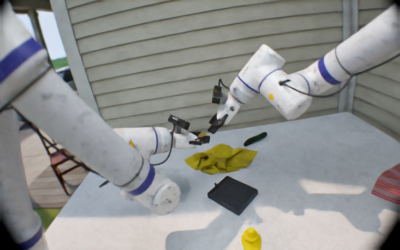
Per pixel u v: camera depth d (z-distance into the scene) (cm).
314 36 135.3
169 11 128.5
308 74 60.8
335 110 157.1
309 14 130.2
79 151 37.8
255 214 76.1
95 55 138.3
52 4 122.7
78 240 75.1
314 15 130.3
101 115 155.2
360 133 112.3
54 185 241.8
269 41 136.7
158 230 76.3
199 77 145.9
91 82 145.8
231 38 135.2
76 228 81.3
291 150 111.0
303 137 121.0
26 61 27.6
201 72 143.8
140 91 148.8
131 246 70.6
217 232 71.6
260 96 151.9
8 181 37.3
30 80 29.3
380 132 108.4
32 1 275.0
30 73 28.9
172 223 78.6
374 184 75.4
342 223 63.7
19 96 29.0
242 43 137.2
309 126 132.1
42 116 31.9
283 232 66.4
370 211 64.4
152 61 140.7
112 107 153.4
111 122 158.0
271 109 155.9
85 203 96.5
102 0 125.1
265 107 155.5
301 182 87.0
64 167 282.7
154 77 144.9
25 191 42.4
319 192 79.4
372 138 105.0
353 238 57.2
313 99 153.6
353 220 63.4
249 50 138.4
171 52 139.0
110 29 131.4
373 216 62.0
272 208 77.2
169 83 147.2
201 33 134.5
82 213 89.9
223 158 106.5
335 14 129.7
